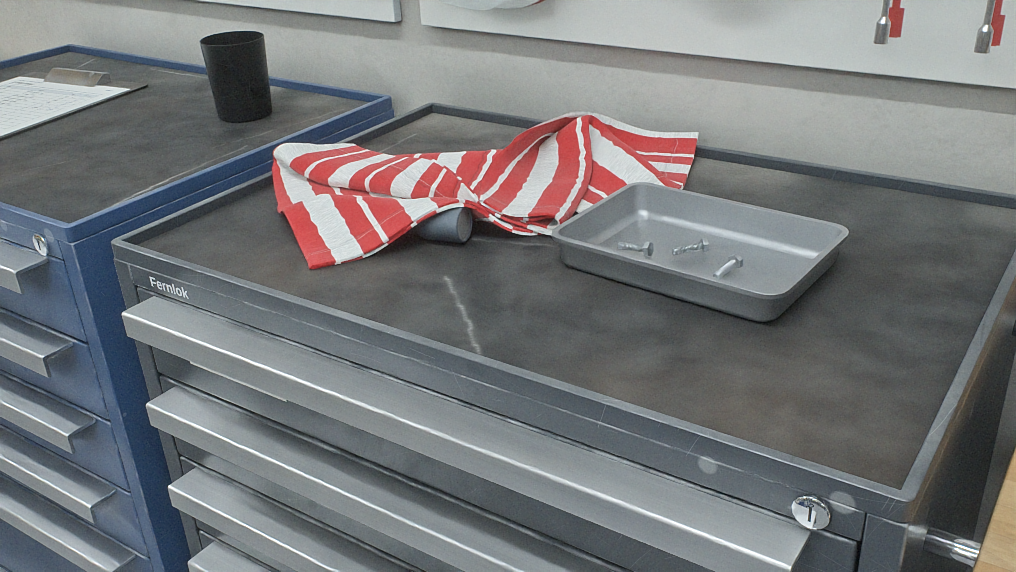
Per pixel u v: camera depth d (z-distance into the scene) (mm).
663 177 915
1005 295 691
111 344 950
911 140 904
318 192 946
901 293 721
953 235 805
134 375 981
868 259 773
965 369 609
